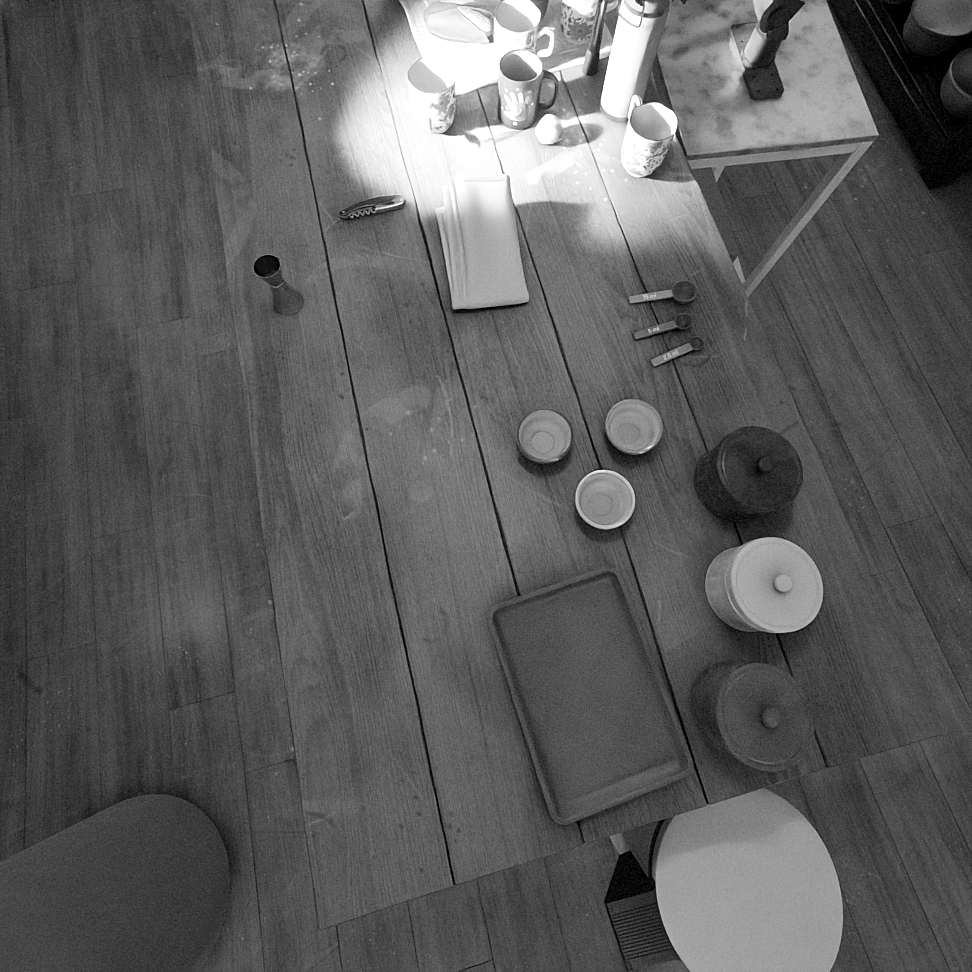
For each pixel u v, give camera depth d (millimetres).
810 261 1966
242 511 1661
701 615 830
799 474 796
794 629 734
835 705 798
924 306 1924
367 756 765
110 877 1086
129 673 1526
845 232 2005
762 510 781
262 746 1483
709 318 974
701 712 753
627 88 1017
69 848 1117
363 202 1011
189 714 1500
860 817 1472
